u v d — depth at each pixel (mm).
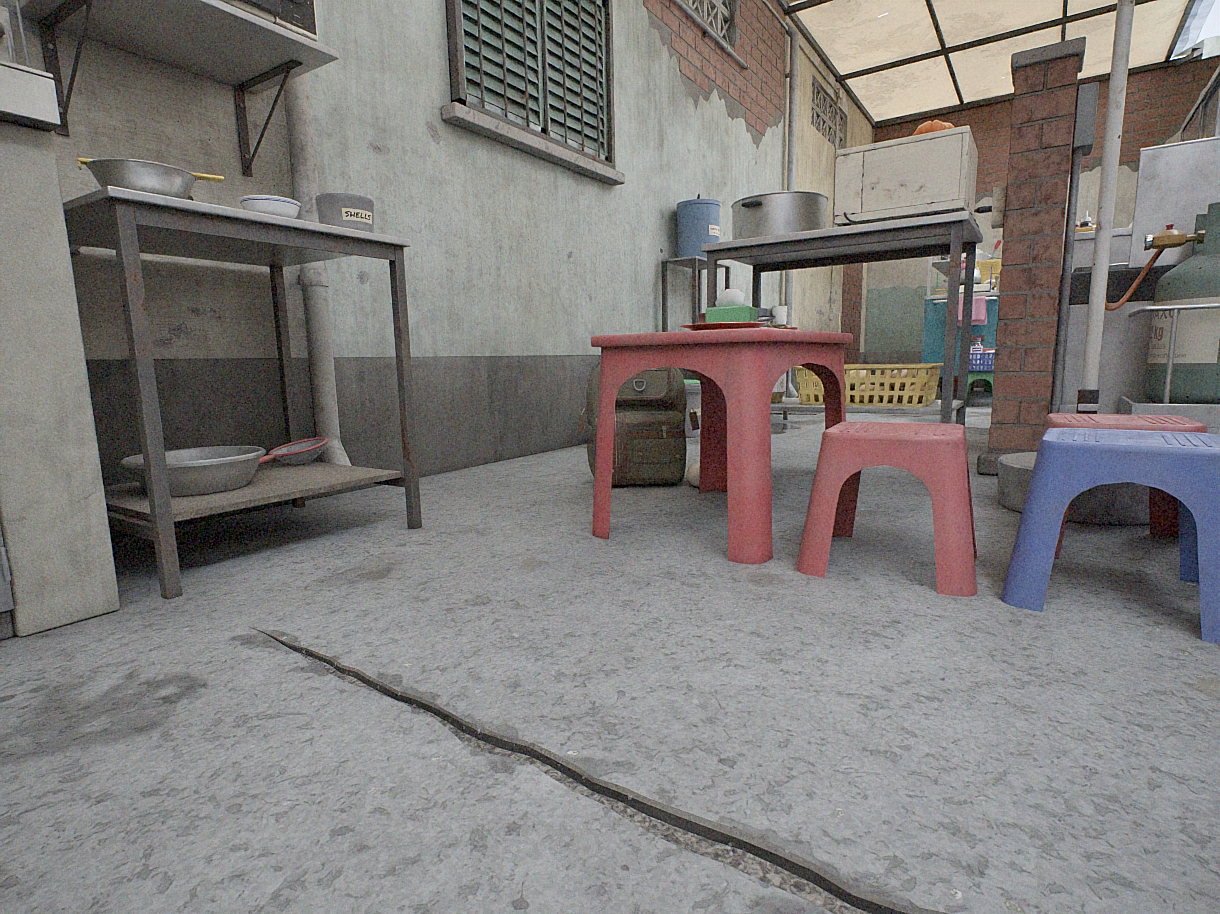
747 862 535
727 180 4267
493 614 1038
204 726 733
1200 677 798
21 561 978
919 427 1223
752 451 1243
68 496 1020
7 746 704
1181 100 6034
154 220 1083
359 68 1992
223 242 1411
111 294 1504
